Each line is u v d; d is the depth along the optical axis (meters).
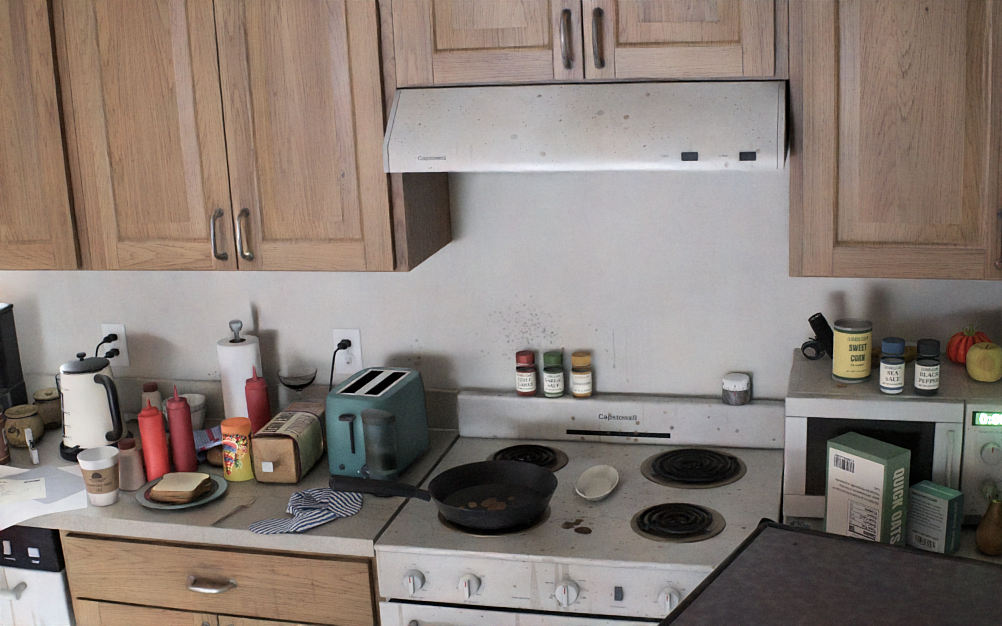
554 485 2.475
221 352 2.920
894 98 2.215
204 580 2.552
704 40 2.278
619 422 2.814
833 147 2.267
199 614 2.581
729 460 2.665
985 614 1.706
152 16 2.526
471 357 2.929
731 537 2.327
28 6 2.588
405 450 2.706
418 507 2.538
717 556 2.253
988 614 1.705
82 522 2.563
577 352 2.830
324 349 3.018
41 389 3.239
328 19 2.437
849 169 2.276
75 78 2.608
